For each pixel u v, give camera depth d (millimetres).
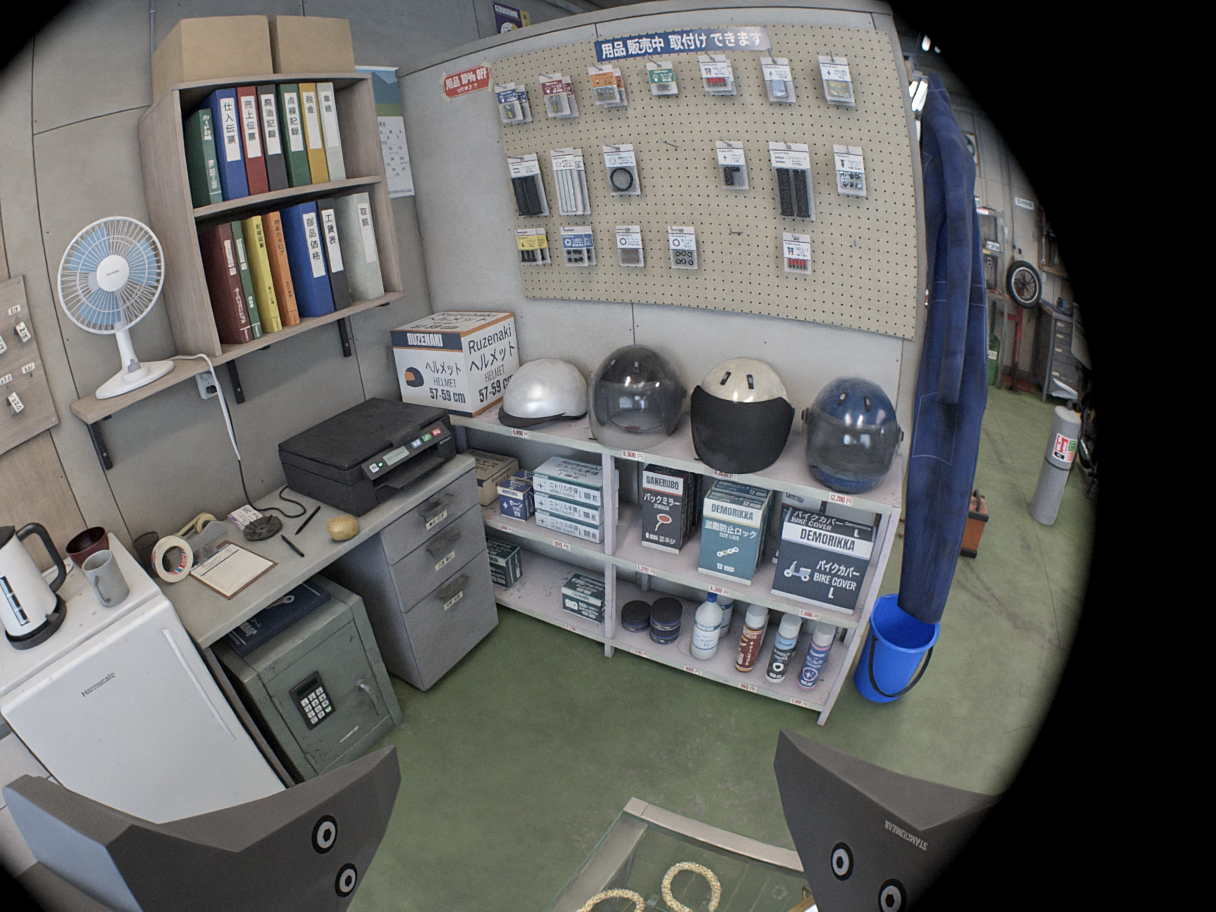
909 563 1231
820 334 1225
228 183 1088
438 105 1610
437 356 1728
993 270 3178
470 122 1575
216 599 1194
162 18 945
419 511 1546
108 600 921
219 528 1453
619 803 1288
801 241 1100
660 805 1253
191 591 1230
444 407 1807
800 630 1454
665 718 1526
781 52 901
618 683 1692
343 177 1331
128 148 1048
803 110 955
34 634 826
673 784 1306
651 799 1278
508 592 2059
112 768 856
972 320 894
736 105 1059
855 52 773
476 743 1559
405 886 1126
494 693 1737
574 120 1353
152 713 939
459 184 1720
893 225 947
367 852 93
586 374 1758
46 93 791
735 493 1373
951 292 844
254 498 1622
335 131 1267
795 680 1425
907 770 1061
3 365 931
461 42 1819
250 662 1247
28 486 1049
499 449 2143
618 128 1290
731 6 912
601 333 1658
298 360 1654
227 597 1193
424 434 1565
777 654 1395
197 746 1033
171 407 1355
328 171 1294
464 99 1543
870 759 1155
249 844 64
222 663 1262
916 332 1032
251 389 1546
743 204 1187
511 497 1827
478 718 1649
